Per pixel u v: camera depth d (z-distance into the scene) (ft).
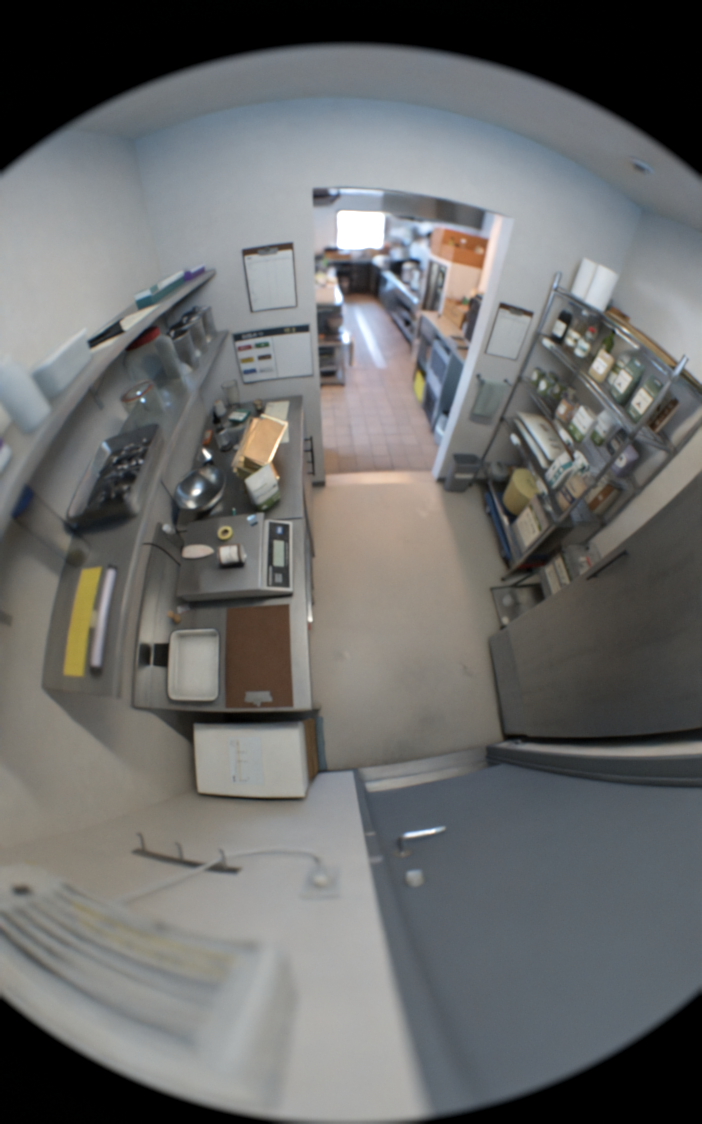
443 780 4.170
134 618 2.887
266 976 0.313
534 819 1.934
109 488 1.941
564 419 3.935
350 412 8.966
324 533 7.026
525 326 3.590
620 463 3.326
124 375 2.353
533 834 1.668
